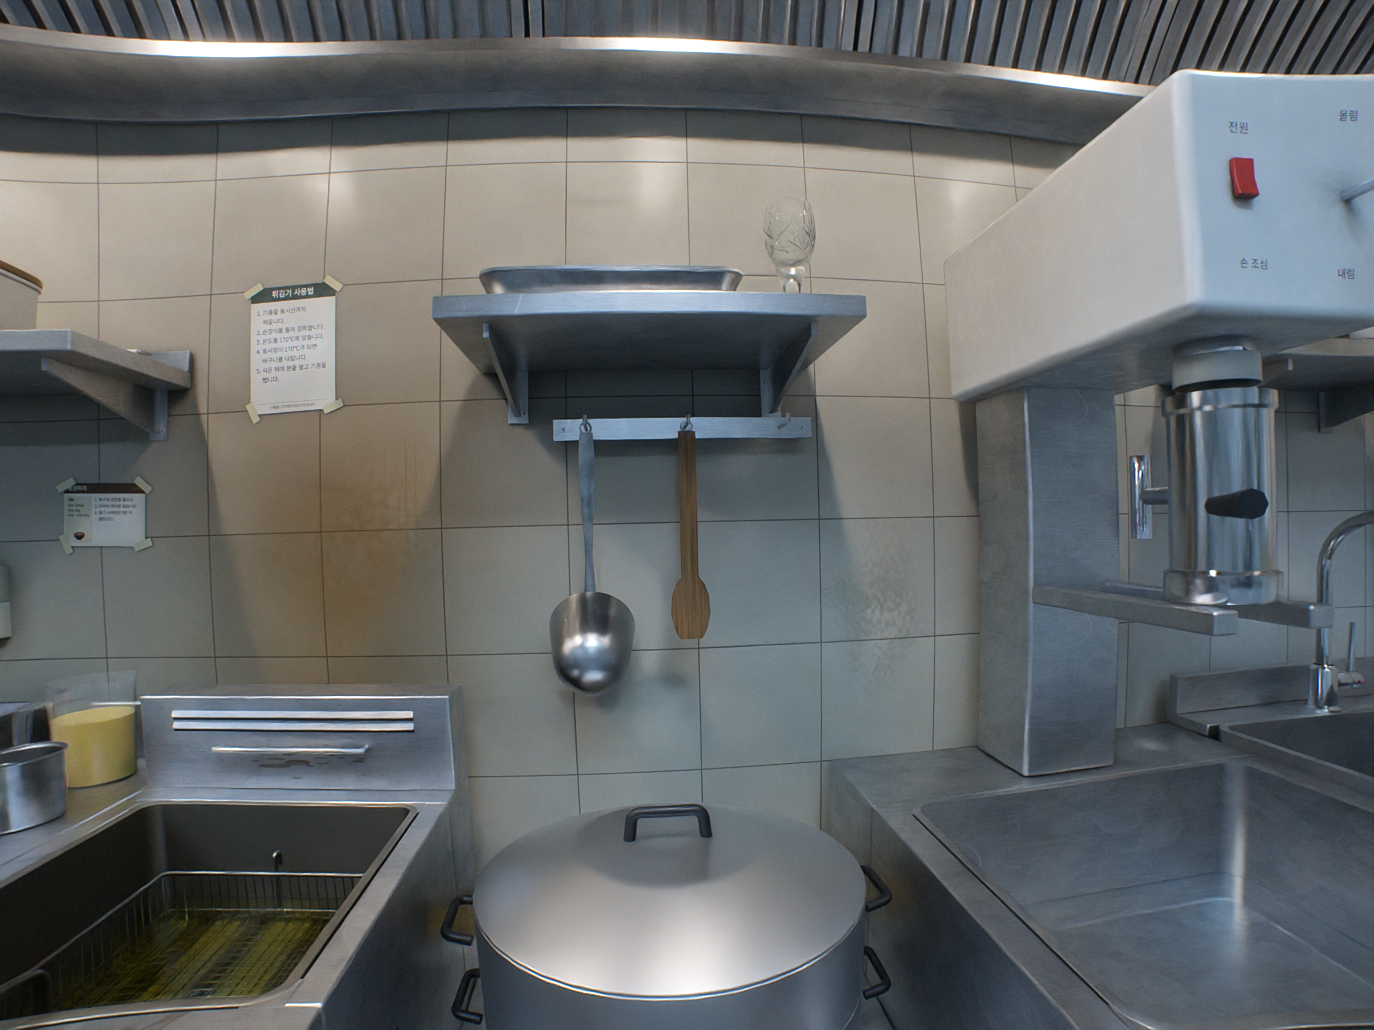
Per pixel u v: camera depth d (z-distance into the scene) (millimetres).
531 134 1073
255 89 985
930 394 1145
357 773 879
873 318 1133
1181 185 569
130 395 948
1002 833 897
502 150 1069
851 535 1136
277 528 1047
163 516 1027
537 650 1092
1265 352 699
